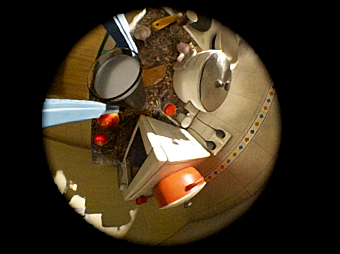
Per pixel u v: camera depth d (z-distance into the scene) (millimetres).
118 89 76
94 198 564
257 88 212
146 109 355
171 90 349
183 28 181
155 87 312
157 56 237
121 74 74
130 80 77
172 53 246
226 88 188
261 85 190
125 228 438
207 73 170
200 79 183
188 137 405
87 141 1070
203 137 455
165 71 285
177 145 246
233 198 200
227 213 167
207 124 452
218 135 336
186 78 219
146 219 632
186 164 239
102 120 244
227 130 340
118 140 383
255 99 225
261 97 197
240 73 289
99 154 375
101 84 72
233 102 331
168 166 183
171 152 191
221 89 217
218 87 206
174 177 222
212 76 177
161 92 336
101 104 59
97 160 391
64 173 507
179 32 191
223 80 197
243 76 275
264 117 185
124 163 391
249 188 164
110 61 69
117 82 75
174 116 449
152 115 386
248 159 217
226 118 356
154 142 193
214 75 176
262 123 192
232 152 291
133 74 76
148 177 184
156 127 290
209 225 164
